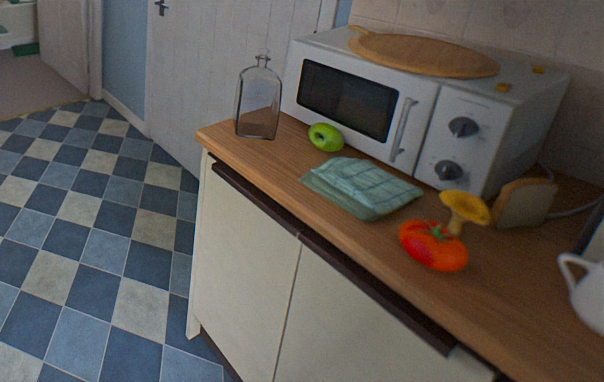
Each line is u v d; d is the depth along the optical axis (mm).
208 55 1855
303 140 998
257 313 980
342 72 938
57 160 2302
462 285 607
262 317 966
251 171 894
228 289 1073
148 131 2476
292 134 1026
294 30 1407
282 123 1080
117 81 2794
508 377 540
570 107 819
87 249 1683
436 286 607
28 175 2178
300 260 831
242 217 976
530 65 829
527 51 865
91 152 2367
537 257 649
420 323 613
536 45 851
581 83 801
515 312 565
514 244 675
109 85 2930
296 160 921
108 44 2837
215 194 1061
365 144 912
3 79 3478
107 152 2361
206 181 1089
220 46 1770
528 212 694
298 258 837
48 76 3506
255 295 977
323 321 801
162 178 2113
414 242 633
